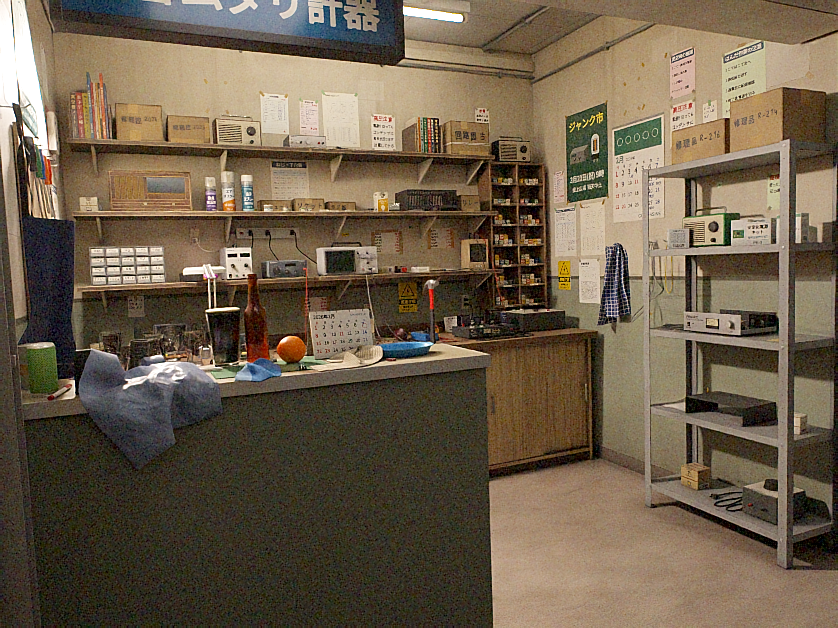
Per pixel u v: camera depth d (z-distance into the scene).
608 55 3.387
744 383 2.746
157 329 3.024
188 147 2.999
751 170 2.649
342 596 1.585
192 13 1.485
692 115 2.906
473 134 3.624
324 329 1.745
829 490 2.423
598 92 3.477
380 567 1.623
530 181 3.886
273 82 3.371
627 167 3.304
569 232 3.785
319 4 1.606
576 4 1.954
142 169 3.133
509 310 3.998
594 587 2.220
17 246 1.726
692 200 2.930
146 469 1.381
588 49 3.529
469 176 3.830
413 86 3.700
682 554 2.441
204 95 3.233
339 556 1.576
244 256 3.079
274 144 3.390
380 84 3.616
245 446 1.466
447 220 3.838
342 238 3.573
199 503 1.431
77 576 1.337
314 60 3.454
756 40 2.590
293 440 1.512
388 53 1.682
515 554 2.492
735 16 2.102
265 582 1.503
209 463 1.435
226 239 3.274
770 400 2.636
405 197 3.500
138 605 1.389
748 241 2.475
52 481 1.308
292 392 1.505
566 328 3.716
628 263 3.349
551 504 2.988
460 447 1.701
